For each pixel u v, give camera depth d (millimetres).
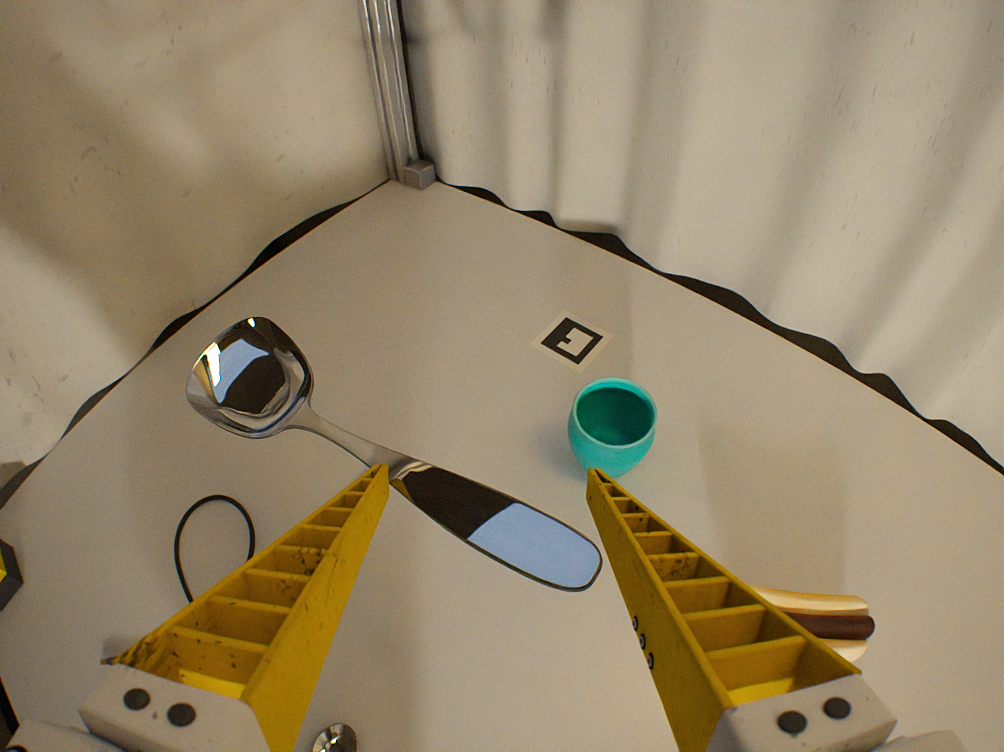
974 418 466
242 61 532
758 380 550
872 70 330
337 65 635
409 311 630
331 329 616
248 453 506
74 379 525
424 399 546
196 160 539
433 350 589
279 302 653
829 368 558
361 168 779
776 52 394
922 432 492
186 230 578
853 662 346
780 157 477
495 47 582
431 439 515
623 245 729
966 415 473
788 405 527
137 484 477
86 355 522
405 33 675
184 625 68
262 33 530
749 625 81
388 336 605
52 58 307
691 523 450
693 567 104
